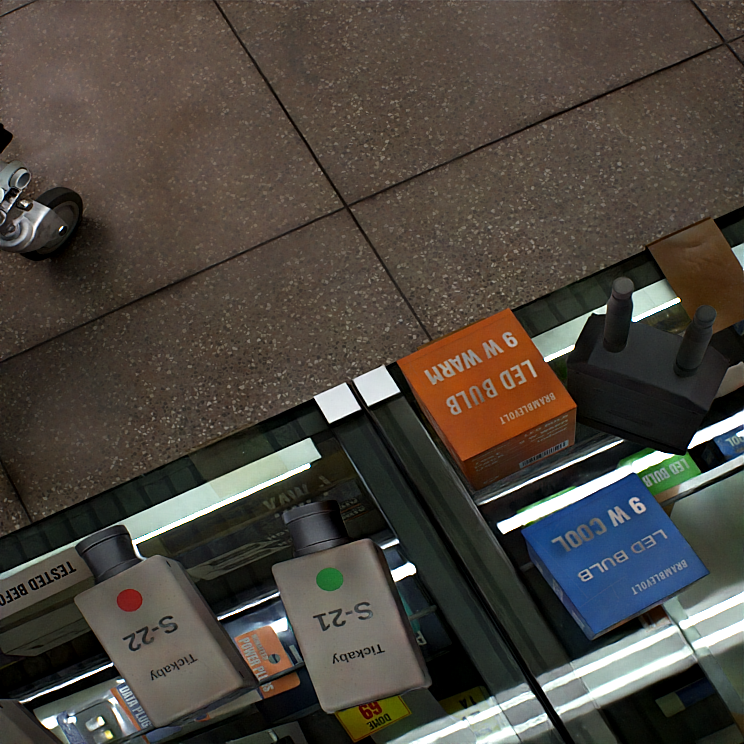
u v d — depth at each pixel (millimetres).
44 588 895
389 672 805
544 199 1947
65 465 1912
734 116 1952
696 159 1939
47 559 901
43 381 1952
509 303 1909
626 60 1996
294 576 828
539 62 2010
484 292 1917
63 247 2009
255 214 1990
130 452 1907
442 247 1943
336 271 1950
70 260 2002
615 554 741
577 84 1993
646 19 2012
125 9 2118
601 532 746
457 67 2022
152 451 1904
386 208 1970
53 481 1908
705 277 906
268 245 1973
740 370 878
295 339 1928
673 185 1932
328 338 1923
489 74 2013
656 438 844
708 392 719
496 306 1909
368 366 1905
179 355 1940
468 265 1931
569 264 1915
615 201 1935
